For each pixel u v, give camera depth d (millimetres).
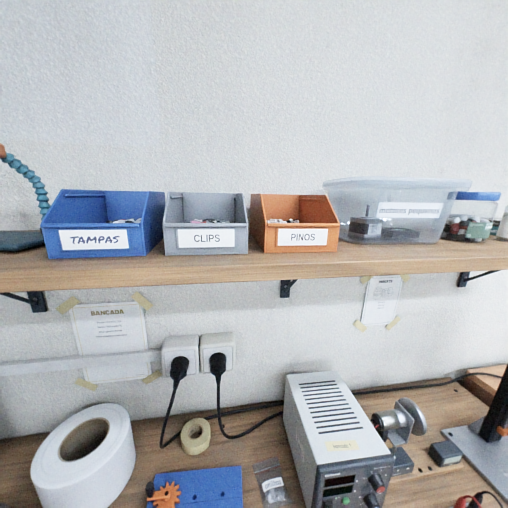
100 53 366
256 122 434
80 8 348
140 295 486
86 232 240
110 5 352
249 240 364
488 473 468
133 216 390
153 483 400
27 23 342
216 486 432
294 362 615
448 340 694
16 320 460
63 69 364
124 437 436
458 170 536
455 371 741
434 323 664
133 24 363
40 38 349
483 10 447
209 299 520
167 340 513
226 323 545
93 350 502
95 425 474
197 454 502
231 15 381
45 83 365
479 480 466
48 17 344
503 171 558
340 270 258
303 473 425
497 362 765
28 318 463
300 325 584
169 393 574
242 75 408
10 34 342
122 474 434
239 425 567
